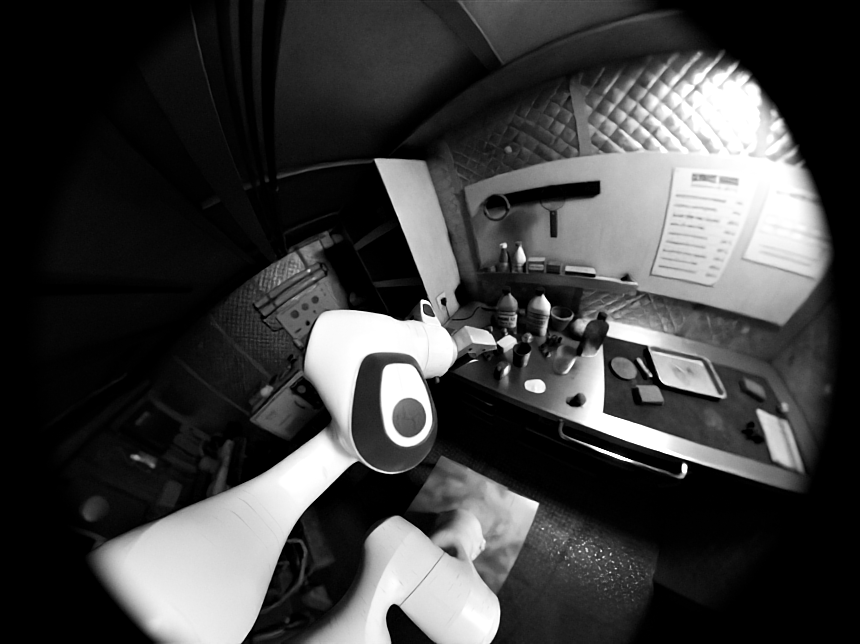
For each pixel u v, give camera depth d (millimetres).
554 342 578
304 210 827
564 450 710
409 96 249
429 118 319
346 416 101
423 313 229
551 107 173
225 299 886
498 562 181
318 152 379
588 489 498
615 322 505
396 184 534
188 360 633
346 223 909
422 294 1331
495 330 794
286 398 1170
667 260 213
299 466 109
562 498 541
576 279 466
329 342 116
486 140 385
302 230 1161
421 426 113
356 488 978
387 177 494
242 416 1093
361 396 105
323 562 402
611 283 370
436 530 206
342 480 1051
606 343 461
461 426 1228
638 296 371
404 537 136
